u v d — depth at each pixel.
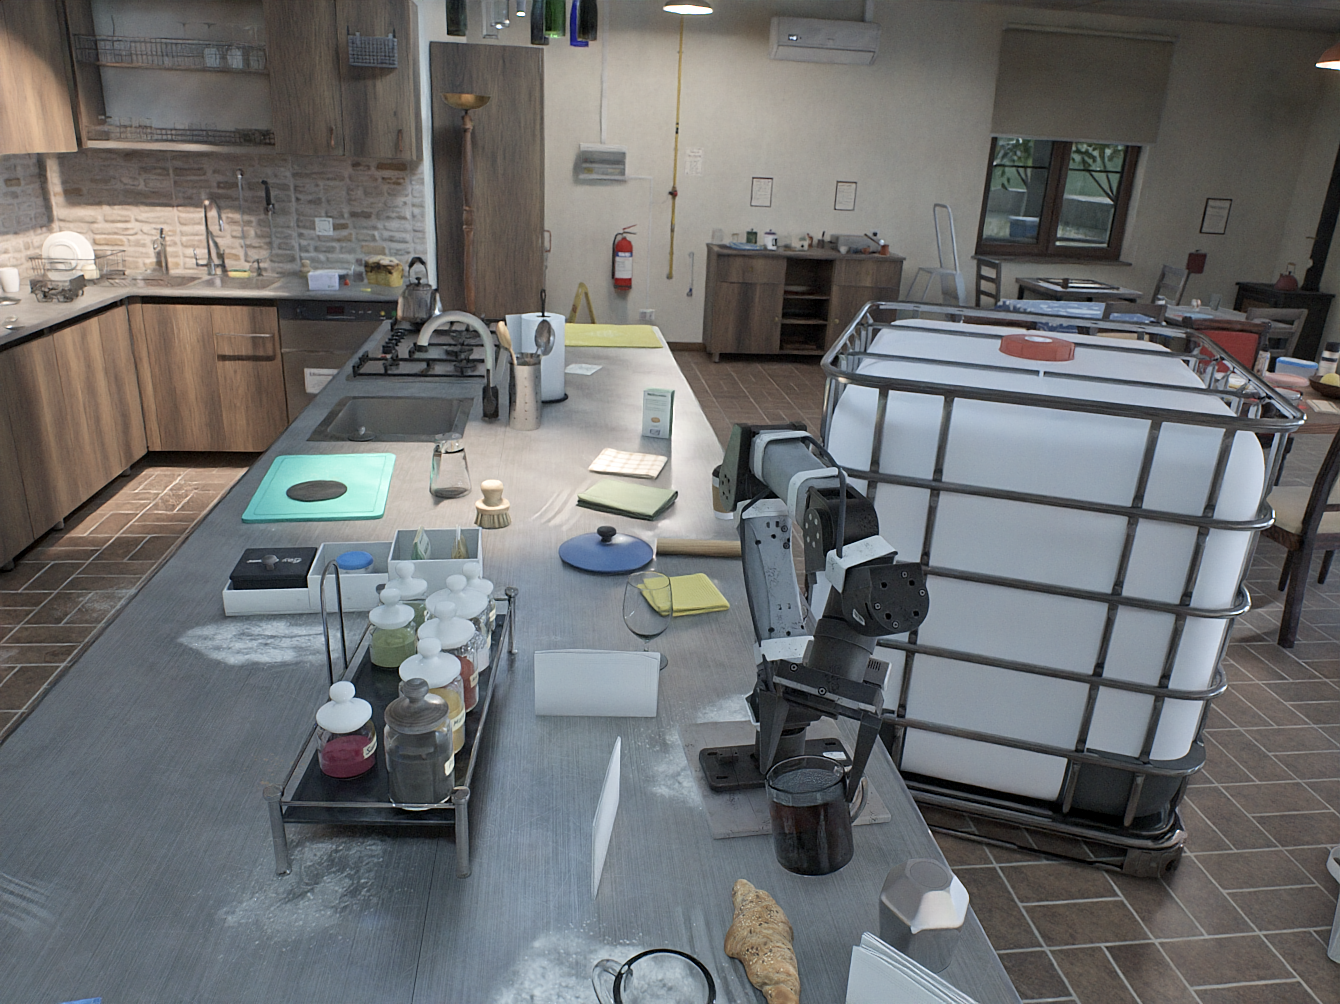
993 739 2.319
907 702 2.378
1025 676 2.279
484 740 1.227
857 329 7.642
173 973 0.865
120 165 4.788
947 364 2.425
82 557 3.769
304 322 4.588
